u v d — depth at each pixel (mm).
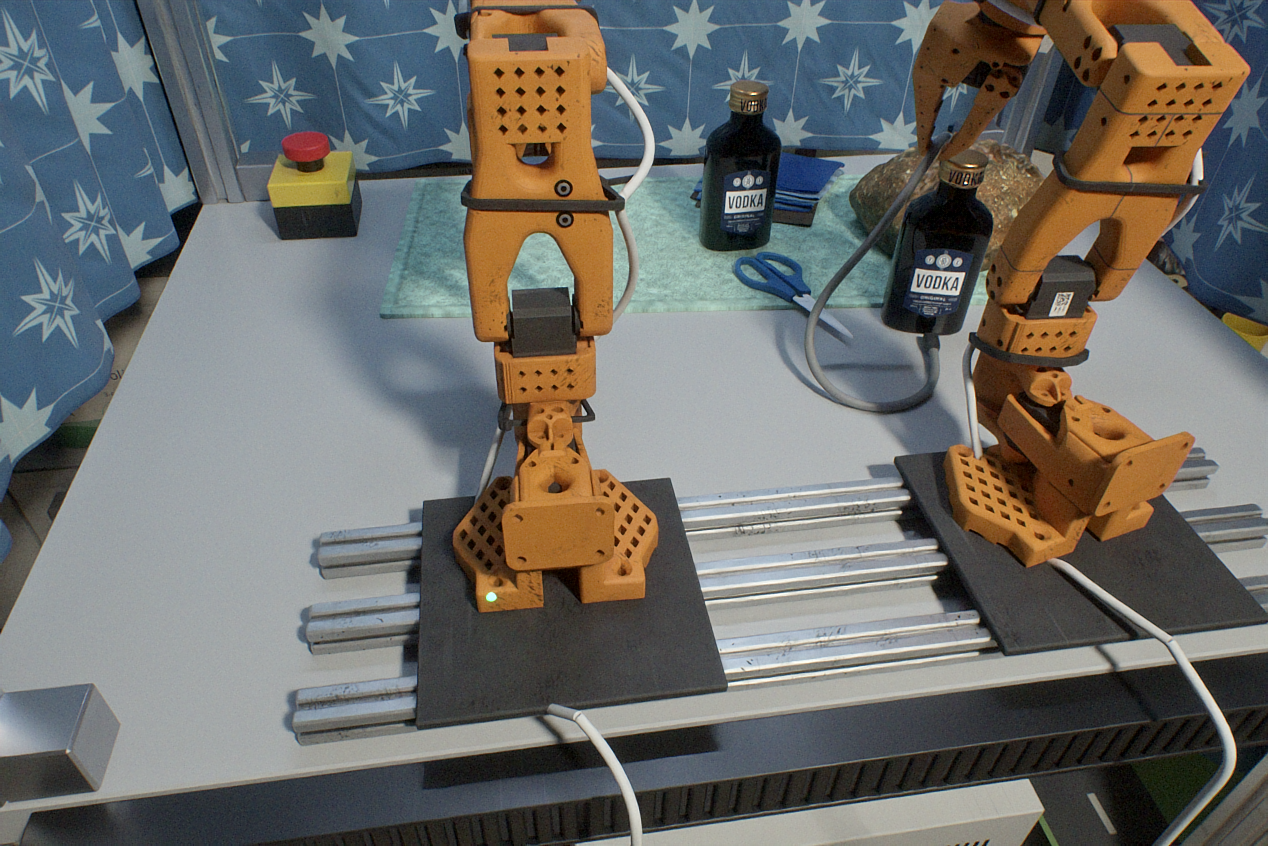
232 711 433
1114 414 464
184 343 673
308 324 695
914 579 493
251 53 839
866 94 935
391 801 403
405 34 843
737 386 641
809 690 447
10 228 534
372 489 554
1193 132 389
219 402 618
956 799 811
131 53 754
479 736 425
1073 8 409
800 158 917
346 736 418
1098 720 439
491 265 409
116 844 386
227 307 712
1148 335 699
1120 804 1283
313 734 415
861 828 789
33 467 1189
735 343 683
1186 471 549
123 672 449
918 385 645
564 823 419
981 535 494
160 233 764
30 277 554
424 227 813
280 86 866
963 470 512
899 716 439
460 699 410
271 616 478
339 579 498
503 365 441
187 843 387
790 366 661
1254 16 704
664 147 943
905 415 618
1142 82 367
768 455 583
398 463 573
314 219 789
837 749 425
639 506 486
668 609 452
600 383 641
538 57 351
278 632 470
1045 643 439
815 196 840
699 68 891
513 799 404
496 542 464
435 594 457
